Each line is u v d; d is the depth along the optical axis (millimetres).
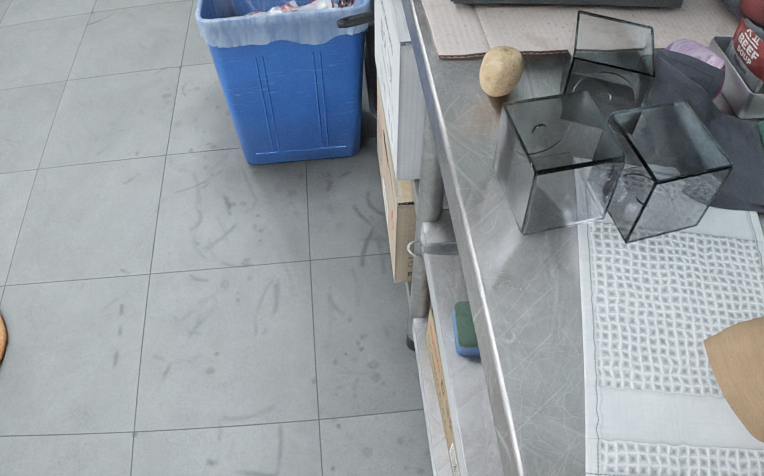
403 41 809
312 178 1666
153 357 1357
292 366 1346
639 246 498
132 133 1781
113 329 1398
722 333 431
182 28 2090
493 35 663
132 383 1318
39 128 1807
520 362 442
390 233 1273
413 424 1266
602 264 488
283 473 1206
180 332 1395
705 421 407
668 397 420
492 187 540
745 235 504
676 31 676
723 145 559
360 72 1467
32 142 1771
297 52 1384
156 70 1954
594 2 681
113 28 2108
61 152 1742
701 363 434
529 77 628
